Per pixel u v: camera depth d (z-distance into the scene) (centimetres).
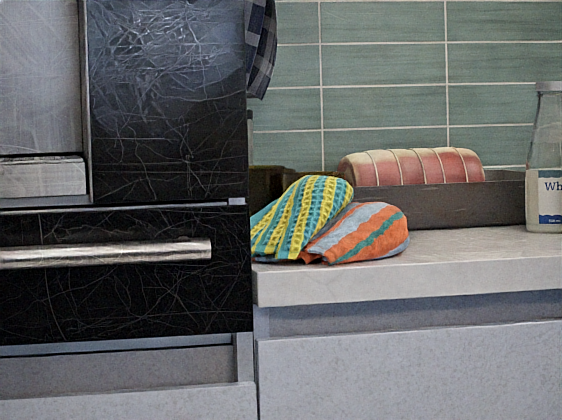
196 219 127.4
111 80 124.5
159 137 126.0
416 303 137.7
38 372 130.2
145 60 125.0
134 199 126.0
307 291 129.1
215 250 128.1
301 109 188.3
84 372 131.2
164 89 125.7
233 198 132.7
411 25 190.5
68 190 124.6
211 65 126.4
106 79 124.4
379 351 132.4
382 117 190.8
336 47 188.5
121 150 125.3
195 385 130.3
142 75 125.1
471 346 134.5
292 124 188.2
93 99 124.4
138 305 127.0
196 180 127.1
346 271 129.7
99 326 126.4
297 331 135.4
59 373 130.7
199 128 126.7
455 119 193.2
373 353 132.3
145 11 124.6
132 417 127.8
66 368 130.8
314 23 187.6
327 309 135.8
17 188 123.6
